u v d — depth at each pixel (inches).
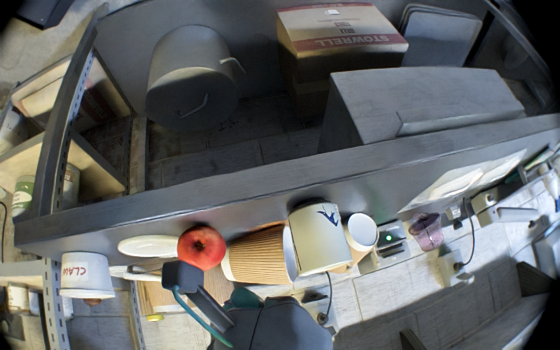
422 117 13.28
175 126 33.71
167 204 13.06
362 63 28.76
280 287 34.03
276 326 6.19
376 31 27.24
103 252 16.47
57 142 18.03
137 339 30.88
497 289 30.21
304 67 28.20
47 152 16.67
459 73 16.74
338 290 33.40
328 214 13.51
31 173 28.53
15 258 35.80
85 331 31.04
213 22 30.31
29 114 34.68
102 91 39.33
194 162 42.17
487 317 28.57
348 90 15.85
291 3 29.69
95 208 13.13
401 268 33.83
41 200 15.03
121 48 29.53
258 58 37.90
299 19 28.75
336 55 27.13
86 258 15.36
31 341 28.96
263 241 16.70
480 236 34.38
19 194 26.60
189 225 14.40
